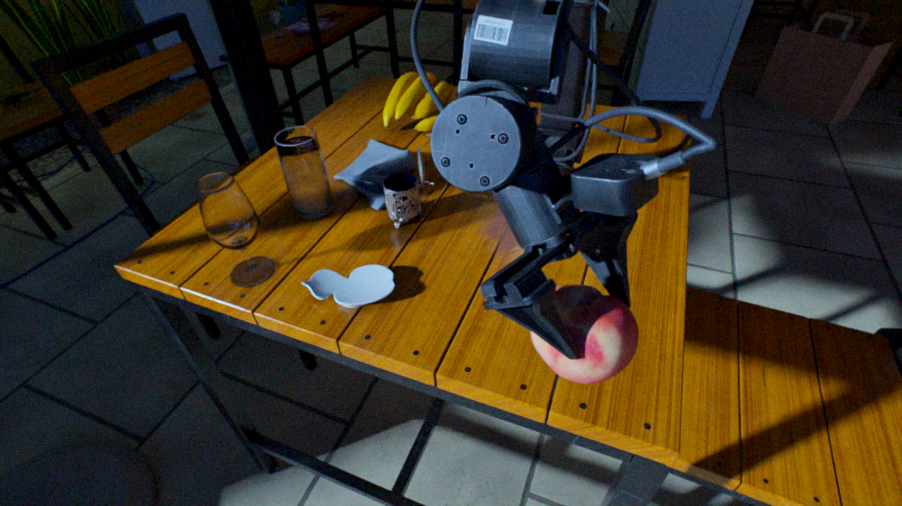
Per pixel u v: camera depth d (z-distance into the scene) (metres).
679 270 0.648
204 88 1.302
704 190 2.042
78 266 1.792
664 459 0.469
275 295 0.637
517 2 0.328
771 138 2.369
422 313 0.604
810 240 1.769
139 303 1.633
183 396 1.345
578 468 1.155
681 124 0.273
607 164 0.317
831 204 1.934
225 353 1.457
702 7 2.213
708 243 1.776
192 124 2.713
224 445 1.229
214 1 1.814
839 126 2.438
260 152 2.266
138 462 1.154
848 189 2.010
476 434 1.232
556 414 0.493
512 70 0.339
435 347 0.563
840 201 1.948
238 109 2.850
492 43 0.331
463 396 0.550
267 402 1.322
